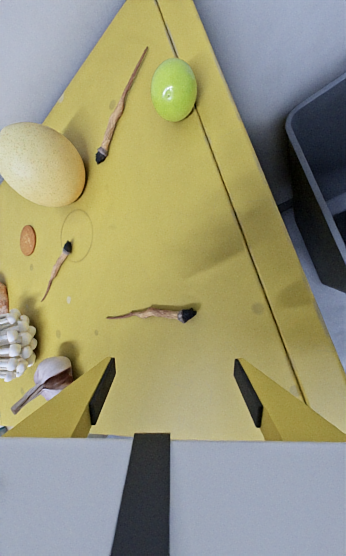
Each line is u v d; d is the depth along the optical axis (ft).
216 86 0.541
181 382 0.611
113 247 0.755
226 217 0.532
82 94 0.836
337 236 1.174
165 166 0.629
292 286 0.457
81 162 0.776
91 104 0.807
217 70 0.539
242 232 0.520
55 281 0.963
